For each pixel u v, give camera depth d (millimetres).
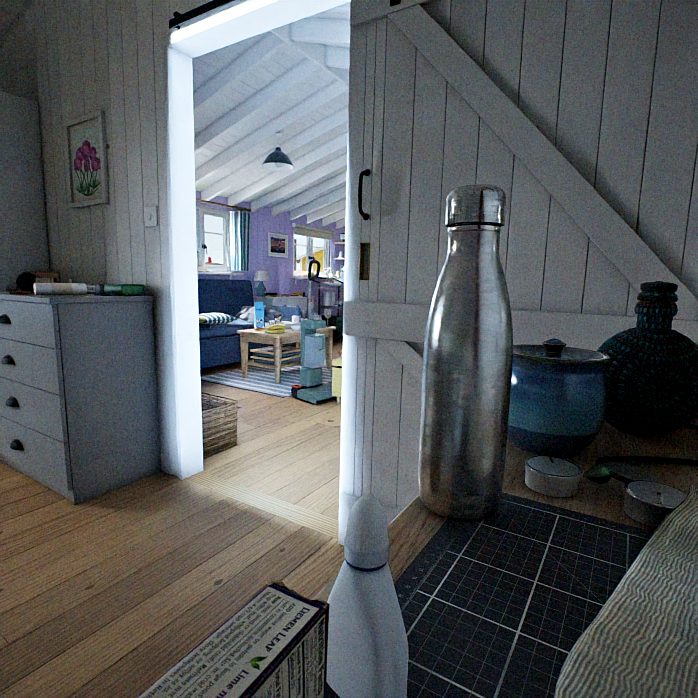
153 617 1225
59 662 1068
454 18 1152
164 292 1986
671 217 966
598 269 1054
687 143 935
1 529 1620
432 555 307
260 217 5976
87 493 1852
